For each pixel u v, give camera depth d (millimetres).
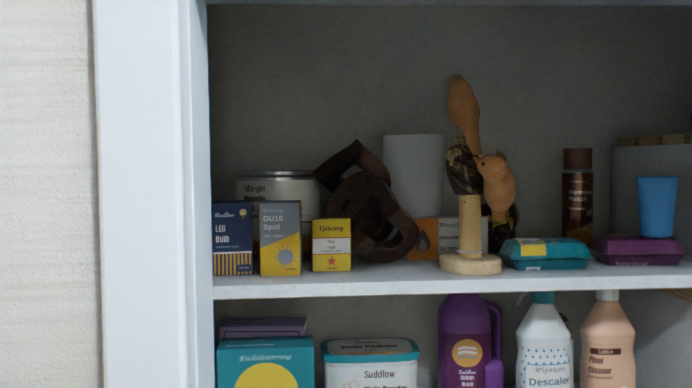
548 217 1449
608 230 1461
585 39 1436
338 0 577
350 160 1212
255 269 1129
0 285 494
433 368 1446
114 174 480
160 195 483
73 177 494
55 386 501
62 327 499
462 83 1108
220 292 985
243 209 1072
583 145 1447
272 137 1396
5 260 494
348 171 1412
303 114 1399
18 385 499
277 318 1338
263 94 1391
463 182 1071
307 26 1391
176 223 485
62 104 491
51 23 488
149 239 484
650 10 1444
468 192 1072
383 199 1126
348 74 1402
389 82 1409
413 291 1007
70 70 491
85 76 492
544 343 1159
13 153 490
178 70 483
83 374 502
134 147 480
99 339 501
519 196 1442
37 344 498
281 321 1312
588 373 1191
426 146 1254
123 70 477
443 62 1416
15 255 494
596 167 1452
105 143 478
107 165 479
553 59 1433
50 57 489
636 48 1446
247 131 1392
